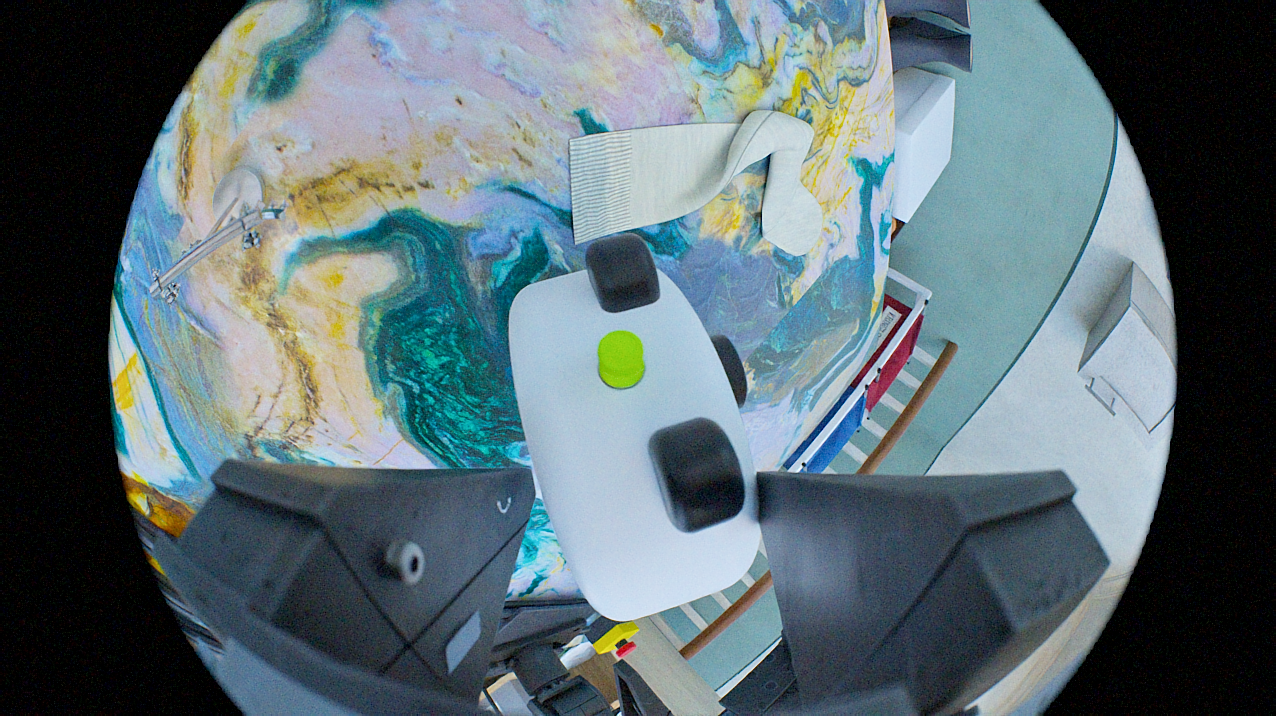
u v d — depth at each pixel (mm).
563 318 125
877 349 1083
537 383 112
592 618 649
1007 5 313
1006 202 722
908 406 1323
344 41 99
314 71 98
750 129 237
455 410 237
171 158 65
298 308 146
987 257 909
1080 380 808
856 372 817
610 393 111
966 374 1387
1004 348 1086
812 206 356
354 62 107
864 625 51
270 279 130
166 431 108
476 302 209
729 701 183
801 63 248
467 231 184
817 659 65
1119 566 778
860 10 245
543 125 177
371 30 103
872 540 54
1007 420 1313
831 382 720
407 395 210
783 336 470
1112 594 762
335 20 90
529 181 190
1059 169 510
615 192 222
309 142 114
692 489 92
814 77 264
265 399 151
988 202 775
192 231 92
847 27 250
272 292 134
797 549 85
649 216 245
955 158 769
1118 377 532
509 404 263
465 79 141
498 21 133
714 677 1969
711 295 336
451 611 63
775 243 350
